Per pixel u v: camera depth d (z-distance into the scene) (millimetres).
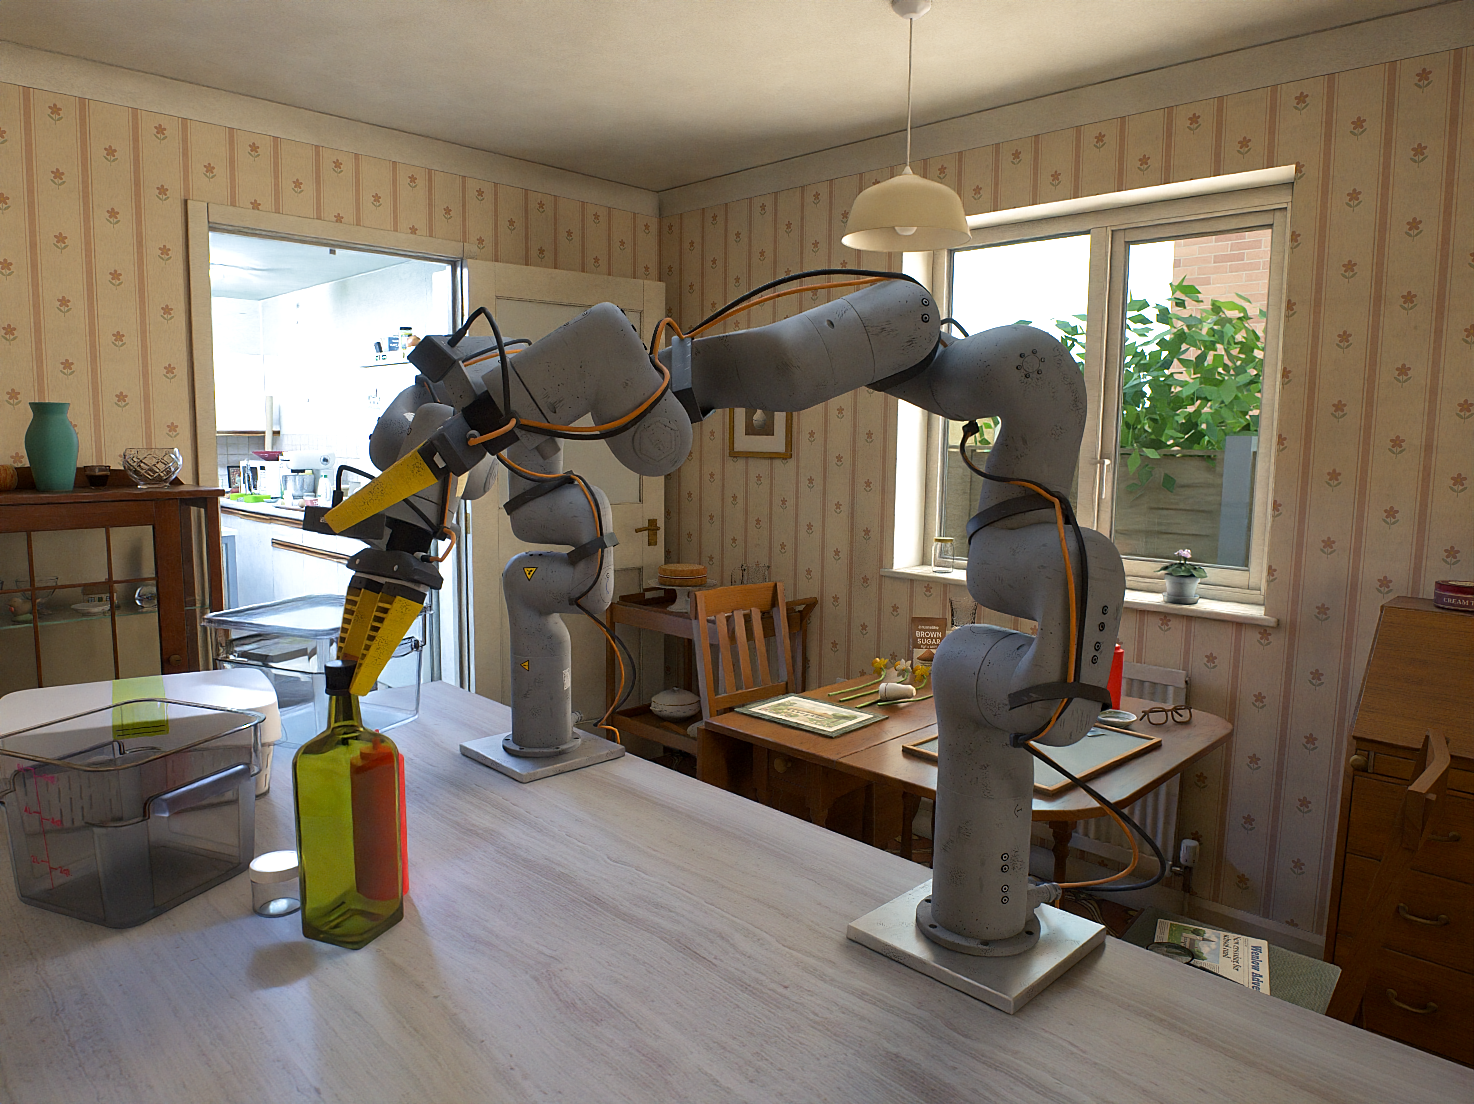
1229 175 2530
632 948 972
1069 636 846
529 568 1487
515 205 3601
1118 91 2674
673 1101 745
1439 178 2198
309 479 6209
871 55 2512
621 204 3940
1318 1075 774
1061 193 2851
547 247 3718
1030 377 879
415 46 2475
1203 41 2365
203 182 2842
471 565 3556
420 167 3322
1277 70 2408
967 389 925
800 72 2640
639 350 817
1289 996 1588
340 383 6430
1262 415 2694
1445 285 2208
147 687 1405
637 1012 863
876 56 2518
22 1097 725
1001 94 2780
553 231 3731
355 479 6359
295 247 5207
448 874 1130
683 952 966
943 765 960
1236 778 2628
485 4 2228
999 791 927
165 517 2566
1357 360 2349
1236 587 2779
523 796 1380
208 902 1048
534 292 3587
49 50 2469
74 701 1325
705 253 3919
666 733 3608
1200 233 2785
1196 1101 745
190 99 2774
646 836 1248
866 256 3365
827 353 866
